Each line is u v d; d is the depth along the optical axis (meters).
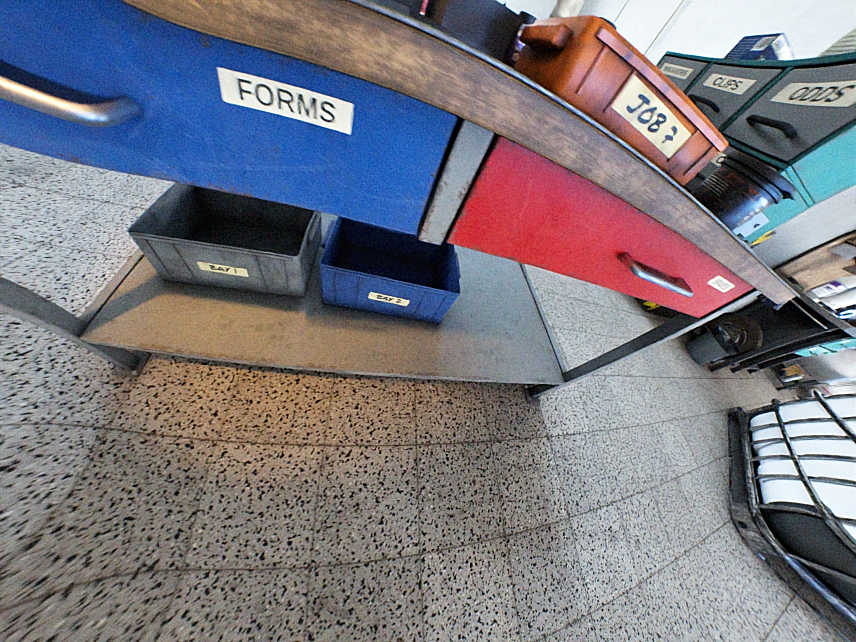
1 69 0.121
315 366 0.579
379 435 0.728
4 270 0.558
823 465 0.925
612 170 0.176
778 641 0.721
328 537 0.540
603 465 0.936
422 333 0.751
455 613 0.519
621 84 0.186
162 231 0.525
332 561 0.513
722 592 0.751
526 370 0.813
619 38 0.159
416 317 0.759
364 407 0.761
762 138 0.322
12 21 0.108
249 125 0.164
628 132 0.219
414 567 0.559
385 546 0.568
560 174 0.213
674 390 1.464
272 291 0.636
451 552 0.605
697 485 1.047
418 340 0.731
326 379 0.769
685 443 1.200
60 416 0.450
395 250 0.894
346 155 0.191
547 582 0.621
